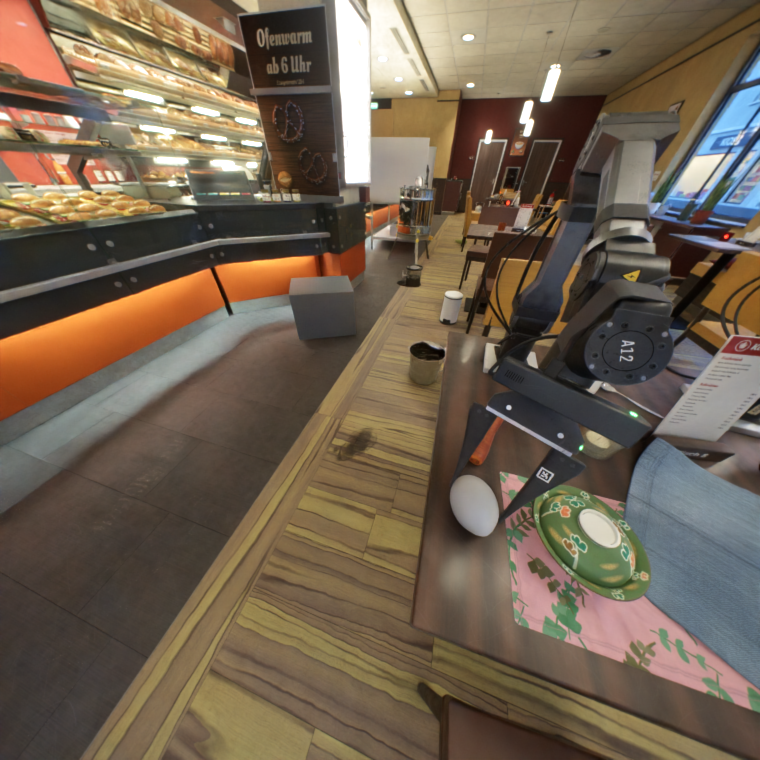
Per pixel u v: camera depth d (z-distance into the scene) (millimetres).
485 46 4591
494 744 368
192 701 660
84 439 1274
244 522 996
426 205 3303
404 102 7362
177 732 623
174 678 688
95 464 1170
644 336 189
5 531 949
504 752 363
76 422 1356
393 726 638
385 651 738
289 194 2028
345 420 1420
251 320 2322
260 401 1517
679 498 376
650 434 452
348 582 860
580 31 4013
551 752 364
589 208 401
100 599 809
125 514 1007
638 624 269
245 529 977
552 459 279
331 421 1411
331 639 754
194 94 3762
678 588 291
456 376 594
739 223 2981
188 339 2030
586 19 3717
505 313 1137
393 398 1569
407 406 1519
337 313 1998
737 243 2041
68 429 1319
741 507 369
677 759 613
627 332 192
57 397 1379
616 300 192
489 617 271
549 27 3936
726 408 403
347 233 2498
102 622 768
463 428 472
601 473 408
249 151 4878
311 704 661
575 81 6053
